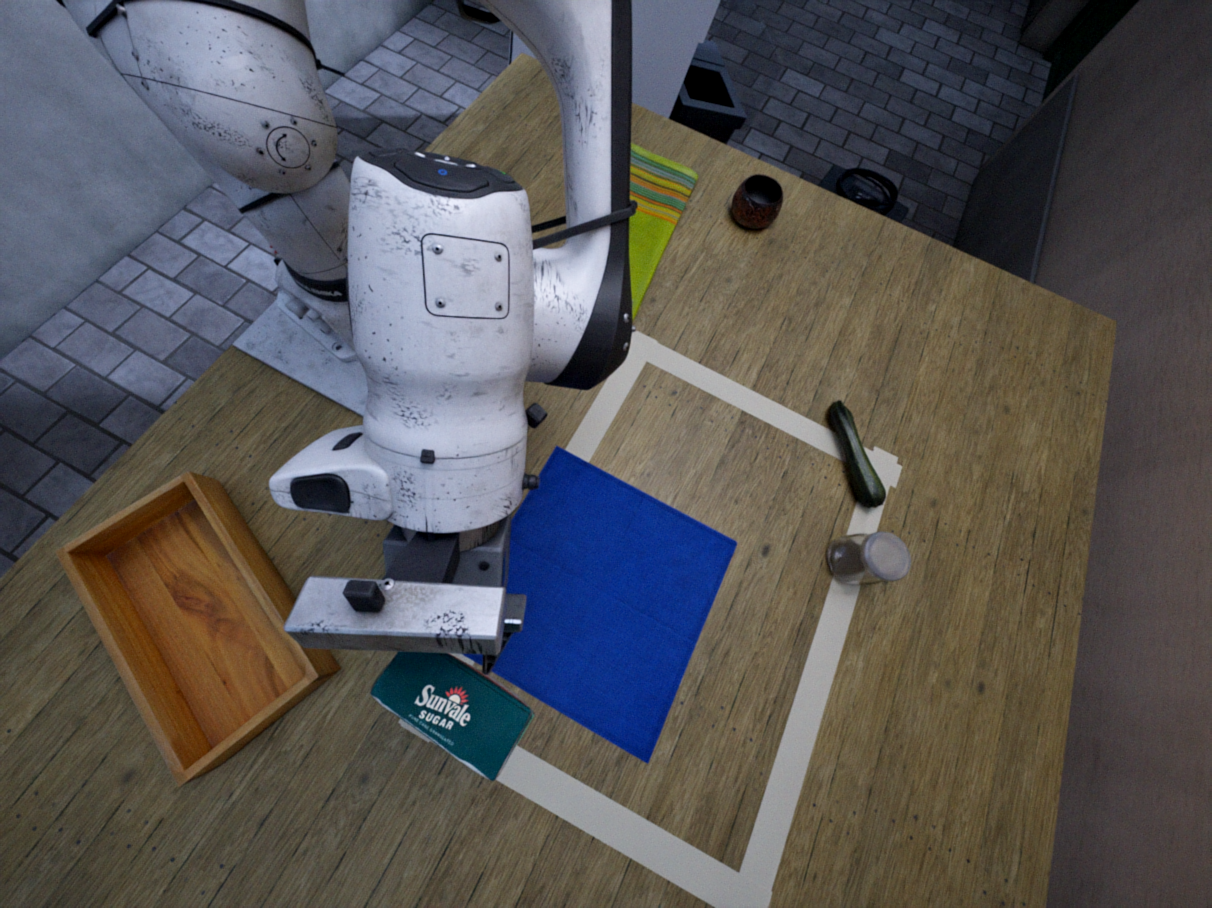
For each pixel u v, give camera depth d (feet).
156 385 4.359
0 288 4.094
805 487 2.086
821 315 2.421
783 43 7.023
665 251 2.472
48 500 3.937
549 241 0.851
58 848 1.448
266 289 4.816
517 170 2.572
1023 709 1.848
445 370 0.622
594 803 1.612
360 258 0.576
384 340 0.603
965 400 2.323
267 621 1.680
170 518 1.769
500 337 0.645
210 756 1.424
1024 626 1.961
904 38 7.351
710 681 1.779
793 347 2.337
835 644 1.866
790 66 6.854
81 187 4.255
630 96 0.790
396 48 6.220
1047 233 4.141
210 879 1.455
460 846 1.539
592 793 1.622
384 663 1.700
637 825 1.602
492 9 0.760
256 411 1.976
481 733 0.793
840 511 2.062
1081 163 4.183
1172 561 2.016
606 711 1.710
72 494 3.970
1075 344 2.510
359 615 0.611
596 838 1.580
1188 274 2.628
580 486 1.990
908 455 2.188
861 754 1.741
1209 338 2.341
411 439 0.668
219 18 0.892
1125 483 2.377
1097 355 2.498
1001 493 2.165
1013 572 2.038
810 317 2.411
